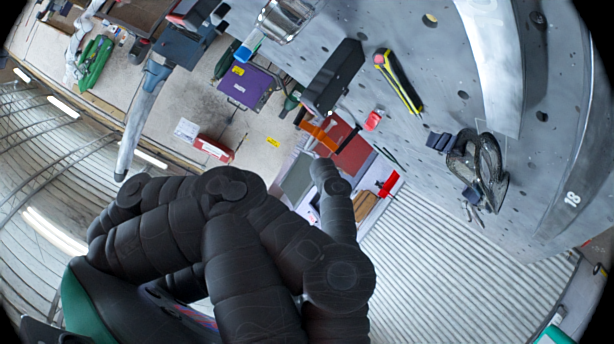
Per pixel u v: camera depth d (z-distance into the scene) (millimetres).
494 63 67
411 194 2764
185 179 53
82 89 1130
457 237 1905
